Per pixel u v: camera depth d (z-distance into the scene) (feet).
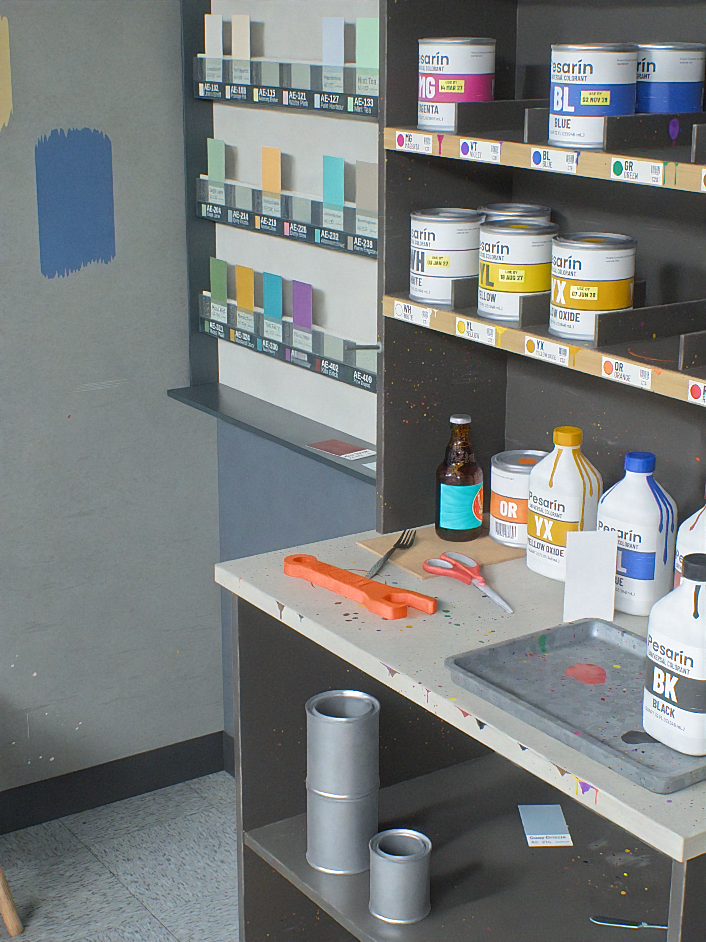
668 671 5.599
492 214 7.476
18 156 9.830
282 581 7.321
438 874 7.541
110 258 10.345
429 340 7.821
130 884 10.319
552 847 7.782
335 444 9.368
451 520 7.763
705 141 5.862
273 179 9.636
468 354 7.981
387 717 8.262
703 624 5.476
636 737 5.752
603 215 7.368
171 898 10.160
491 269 6.984
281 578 7.359
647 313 6.579
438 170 7.605
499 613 6.949
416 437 7.922
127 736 11.313
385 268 7.570
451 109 7.121
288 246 9.855
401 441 7.875
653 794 5.370
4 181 9.818
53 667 10.841
